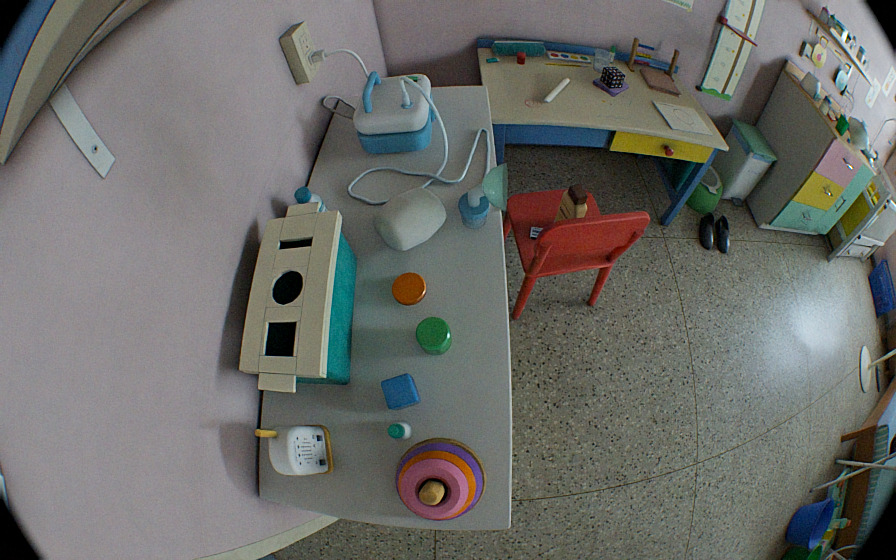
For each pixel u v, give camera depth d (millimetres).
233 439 349
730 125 1213
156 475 191
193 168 303
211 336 342
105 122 149
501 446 387
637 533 781
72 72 77
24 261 70
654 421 977
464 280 494
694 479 834
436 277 499
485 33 1054
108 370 169
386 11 960
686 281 1206
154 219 247
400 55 1152
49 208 98
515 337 1174
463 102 685
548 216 1026
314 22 545
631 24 901
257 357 341
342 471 381
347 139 657
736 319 1098
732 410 926
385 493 366
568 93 937
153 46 176
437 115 524
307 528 478
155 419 219
